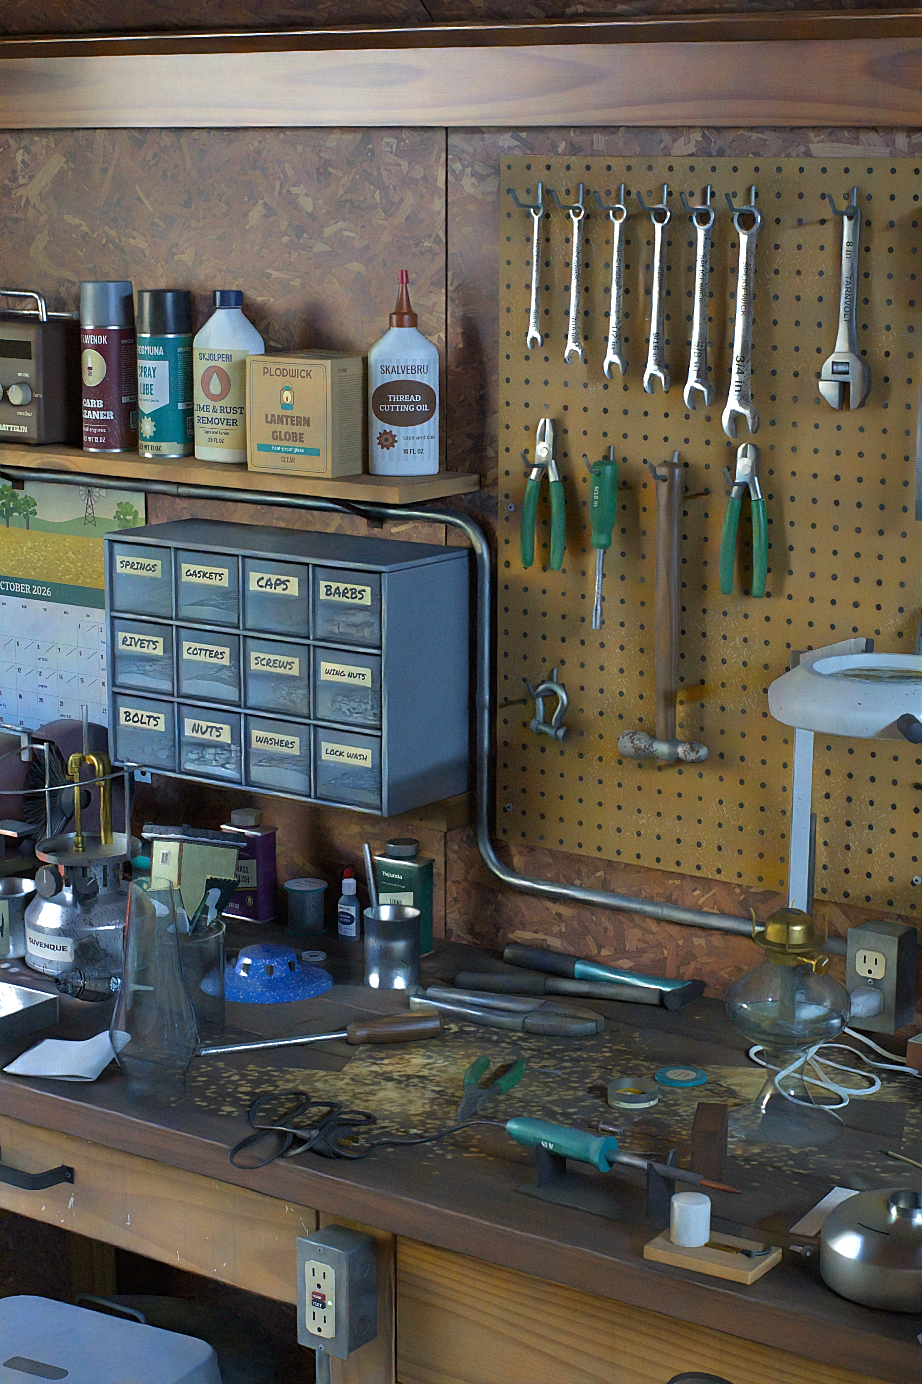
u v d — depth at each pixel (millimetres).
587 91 2755
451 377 2944
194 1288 3429
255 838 3115
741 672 2754
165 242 3161
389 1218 2334
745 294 2659
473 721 3005
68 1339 2601
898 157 2580
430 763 2946
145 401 3075
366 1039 2702
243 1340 3140
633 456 2789
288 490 2913
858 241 2583
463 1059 2670
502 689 2941
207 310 3140
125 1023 2778
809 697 2200
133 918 2933
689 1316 2156
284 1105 2542
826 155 2626
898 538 2620
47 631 3384
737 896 2833
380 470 2910
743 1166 2392
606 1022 2786
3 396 3193
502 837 2975
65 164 3237
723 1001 2855
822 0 2564
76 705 3375
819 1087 2593
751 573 2727
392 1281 2408
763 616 2727
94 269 3237
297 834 3192
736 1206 2302
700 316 2695
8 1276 3644
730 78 2653
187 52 3061
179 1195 2553
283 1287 2491
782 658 2722
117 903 2930
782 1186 2346
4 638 3434
